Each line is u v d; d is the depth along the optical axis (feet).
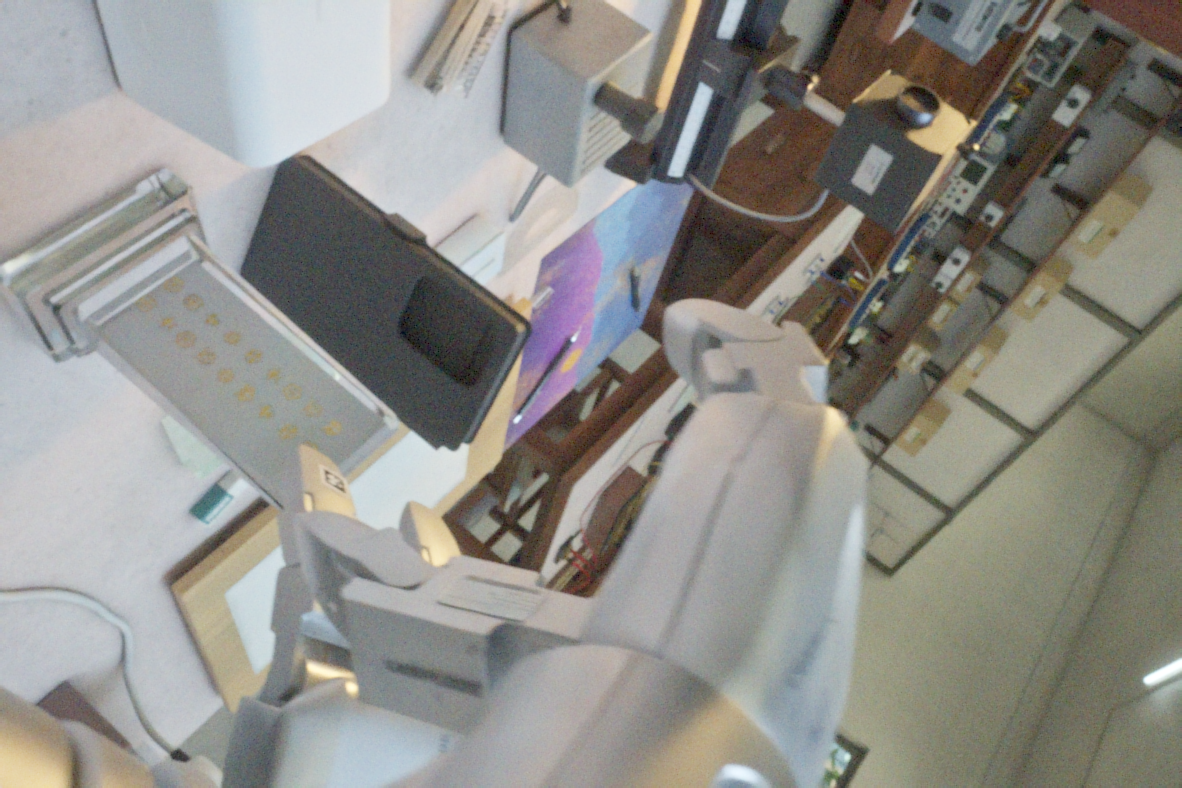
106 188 1.430
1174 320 26.490
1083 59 14.734
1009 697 23.321
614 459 7.830
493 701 0.471
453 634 0.597
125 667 2.398
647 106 2.019
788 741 0.514
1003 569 25.480
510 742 0.423
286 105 1.259
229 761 0.954
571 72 2.005
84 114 1.319
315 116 1.317
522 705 0.450
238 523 2.446
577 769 0.402
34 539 1.813
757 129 10.286
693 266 10.595
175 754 2.323
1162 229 15.513
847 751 21.992
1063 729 21.665
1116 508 27.608
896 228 2.568
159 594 2.351
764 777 0.442
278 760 0.913
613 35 2.078
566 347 3.767
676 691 0.453
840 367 19.540
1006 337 18.084
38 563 1.870
